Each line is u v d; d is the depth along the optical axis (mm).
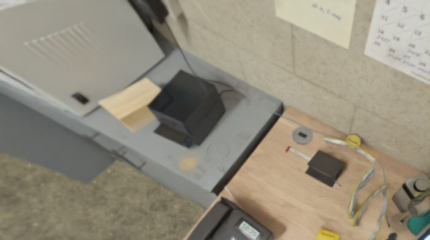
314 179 925
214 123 960
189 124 845
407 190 807
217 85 1034
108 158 1652
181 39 1040
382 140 926
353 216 867
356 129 947
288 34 754
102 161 1633
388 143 924
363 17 609
